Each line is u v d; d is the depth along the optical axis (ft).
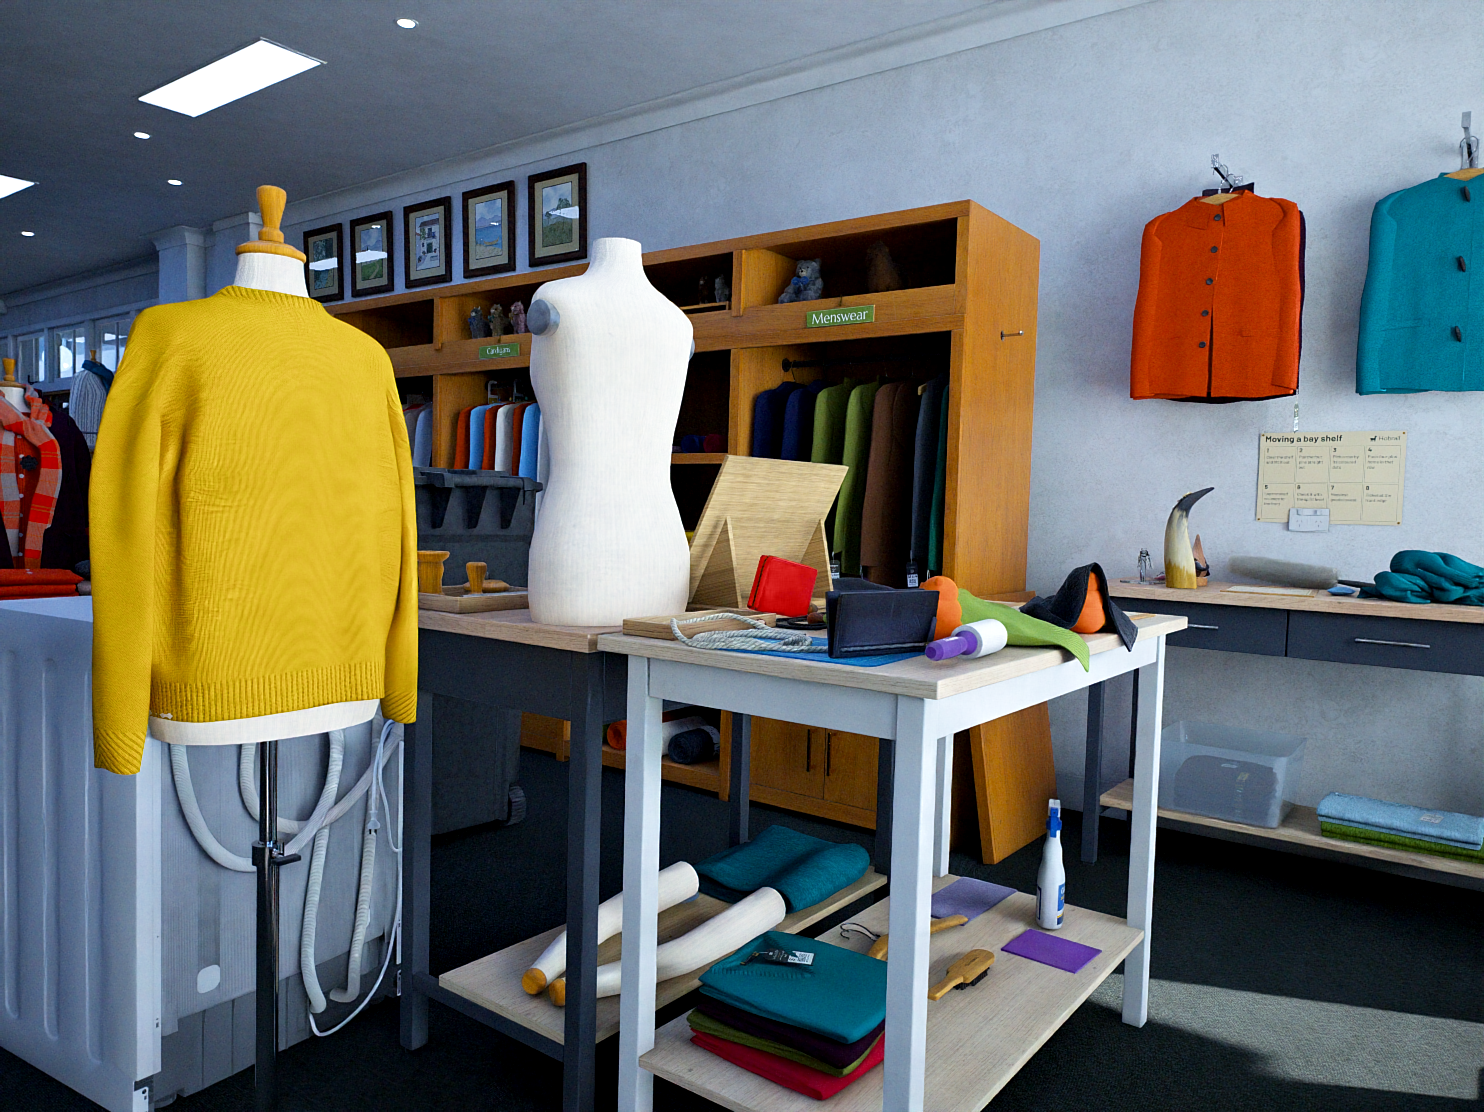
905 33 13.790
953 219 11.317
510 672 6.104
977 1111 5.176
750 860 8.546
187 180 21.381
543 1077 6.591
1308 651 9.584
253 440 4.613
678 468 15.726
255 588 4.630
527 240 18.726
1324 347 11.191
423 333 19.212
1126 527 12.492
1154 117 12.186
